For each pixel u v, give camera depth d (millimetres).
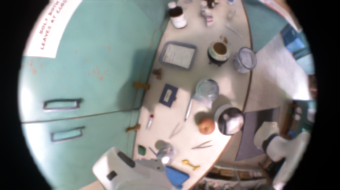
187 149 399
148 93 488
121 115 371
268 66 732
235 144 963
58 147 77
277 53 570
